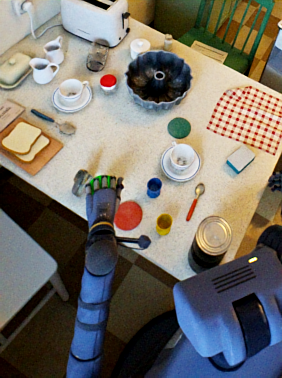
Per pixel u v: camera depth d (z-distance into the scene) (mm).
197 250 1088
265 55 2912
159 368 708
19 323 1609
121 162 1382
